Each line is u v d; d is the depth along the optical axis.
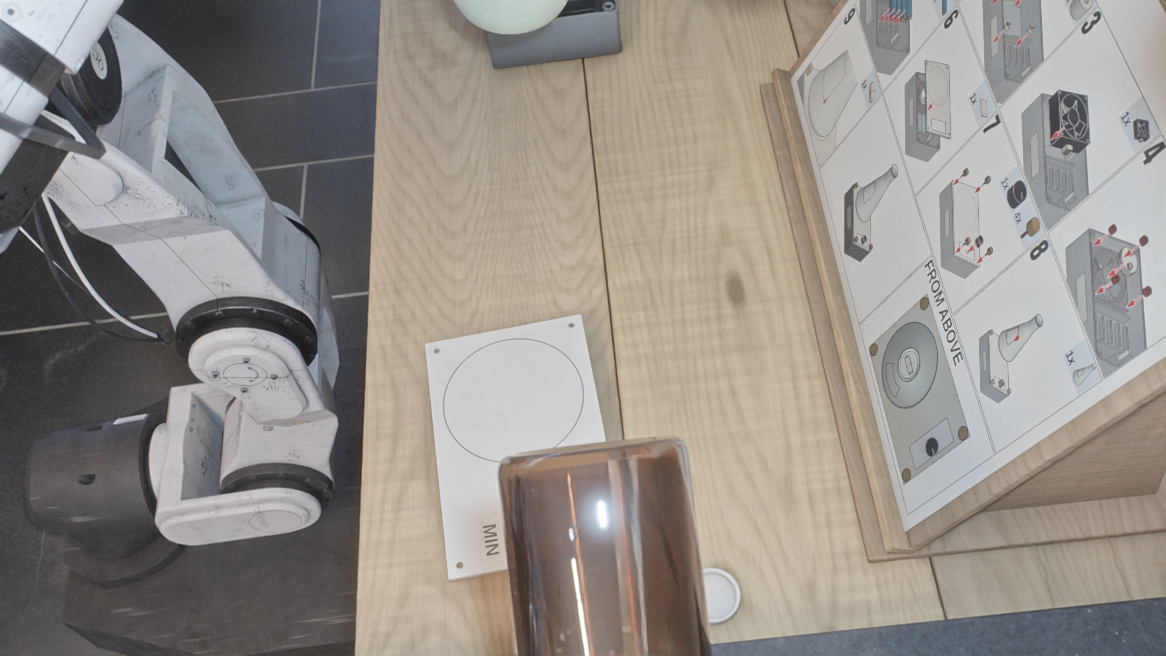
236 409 1.431
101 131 1.028
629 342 0.855
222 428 1.565
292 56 2.324
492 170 0.966
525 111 1.001
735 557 0.753
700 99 0.987
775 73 0.963
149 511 1.422
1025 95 0.689
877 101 0.836
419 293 0.901
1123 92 0.616
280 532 1.452
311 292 1.171
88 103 0.887
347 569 1.499
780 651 0.646
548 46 1.010
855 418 0.777
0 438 1.874
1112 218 0.610
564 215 0.930
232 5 2.433
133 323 1.084
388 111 1.018
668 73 1.009
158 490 1.420
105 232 0.983
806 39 1.015
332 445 1.378
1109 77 0.628
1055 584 0.721
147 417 1.458
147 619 1.488
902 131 0.801
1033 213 0.666
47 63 0.382
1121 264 0.599
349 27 2.356
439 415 0.811
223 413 1.533
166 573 1.522
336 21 2.370
